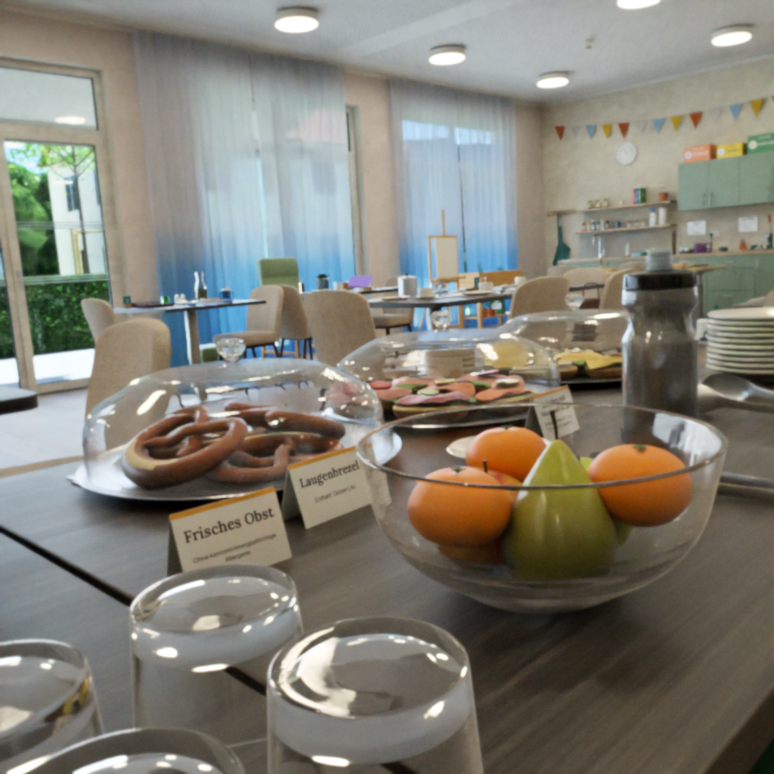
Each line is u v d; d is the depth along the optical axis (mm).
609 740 337
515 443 537
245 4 6687
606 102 11148
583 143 11503
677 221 10685
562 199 11898
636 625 439
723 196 9883
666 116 10567
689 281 739
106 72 6994
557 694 375
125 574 562
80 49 6813
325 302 4096
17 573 576
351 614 475
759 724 360
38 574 572
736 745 339
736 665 391
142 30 7107
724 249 9975
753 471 723
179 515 529
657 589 484
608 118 11164
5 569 586
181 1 6533
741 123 9901
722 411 992
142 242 7359
